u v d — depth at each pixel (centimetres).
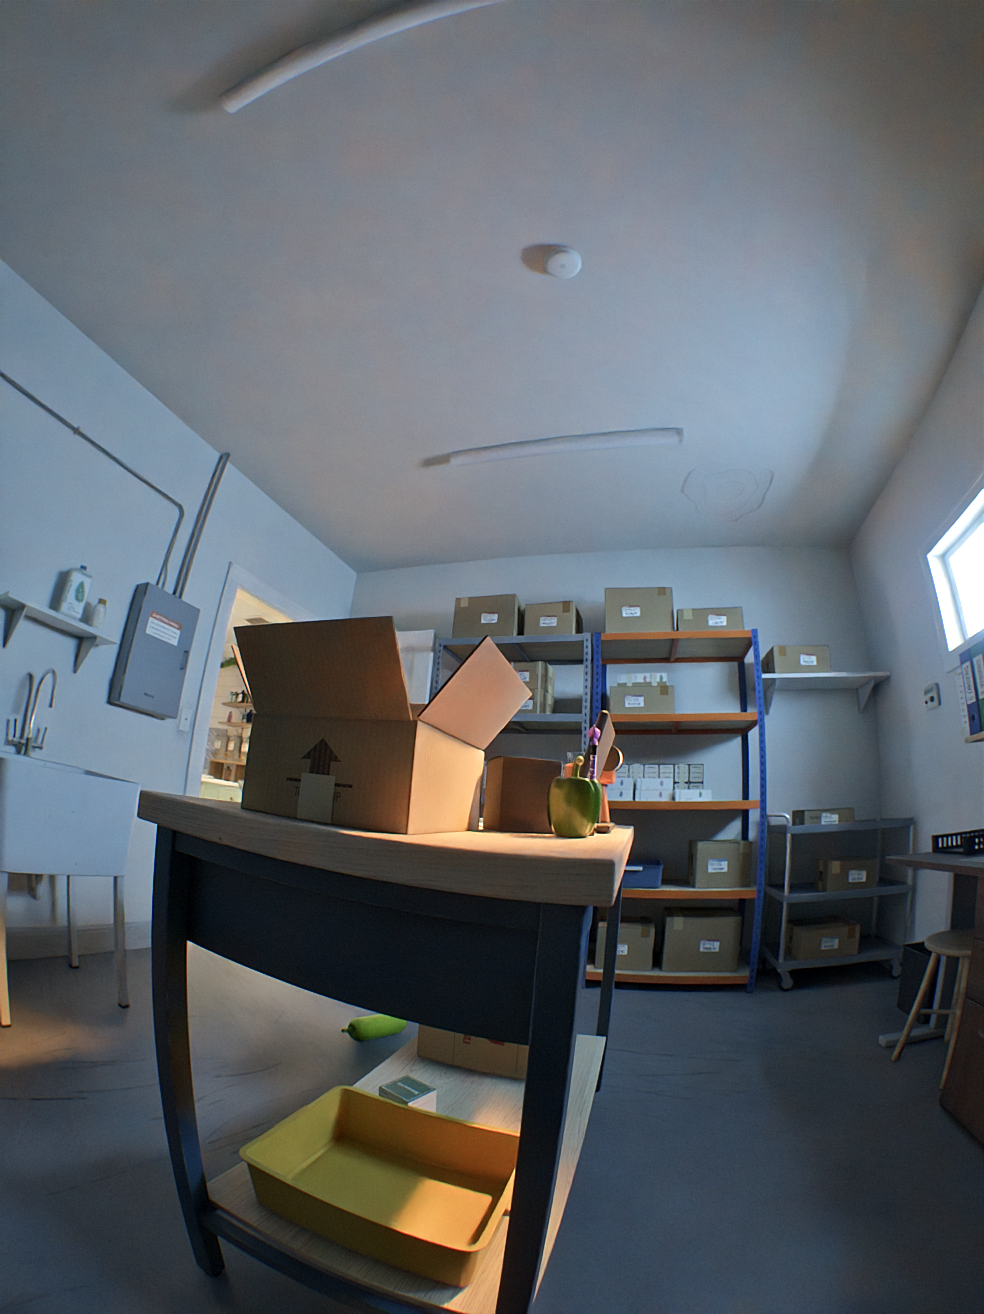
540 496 279.2
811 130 64.2
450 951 43.5
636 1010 186.7
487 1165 59.5
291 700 56.1
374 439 236.8
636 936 225.2
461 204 114.4
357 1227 37.3
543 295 149.9
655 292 141.5
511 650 308.5
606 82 68.0
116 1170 47.2
